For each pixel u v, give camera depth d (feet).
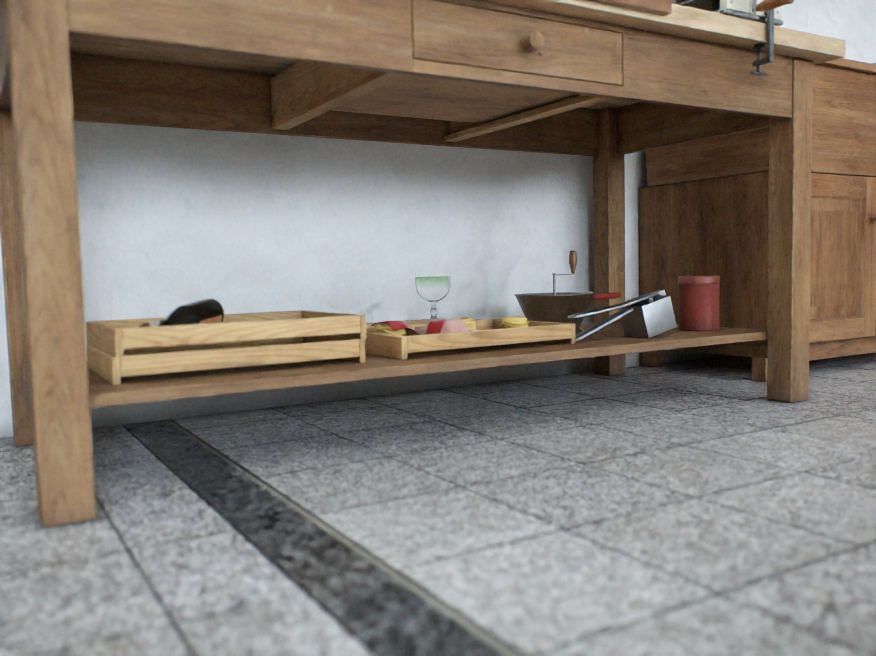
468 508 3.760
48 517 3.604
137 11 3.699
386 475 4.399
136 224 6.063
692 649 2.341
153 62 5.812
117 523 3.659
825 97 7.507
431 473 4.419
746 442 4.996
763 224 7.364
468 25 4.622
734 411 6.039
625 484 4.111
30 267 3.512
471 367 5.022
